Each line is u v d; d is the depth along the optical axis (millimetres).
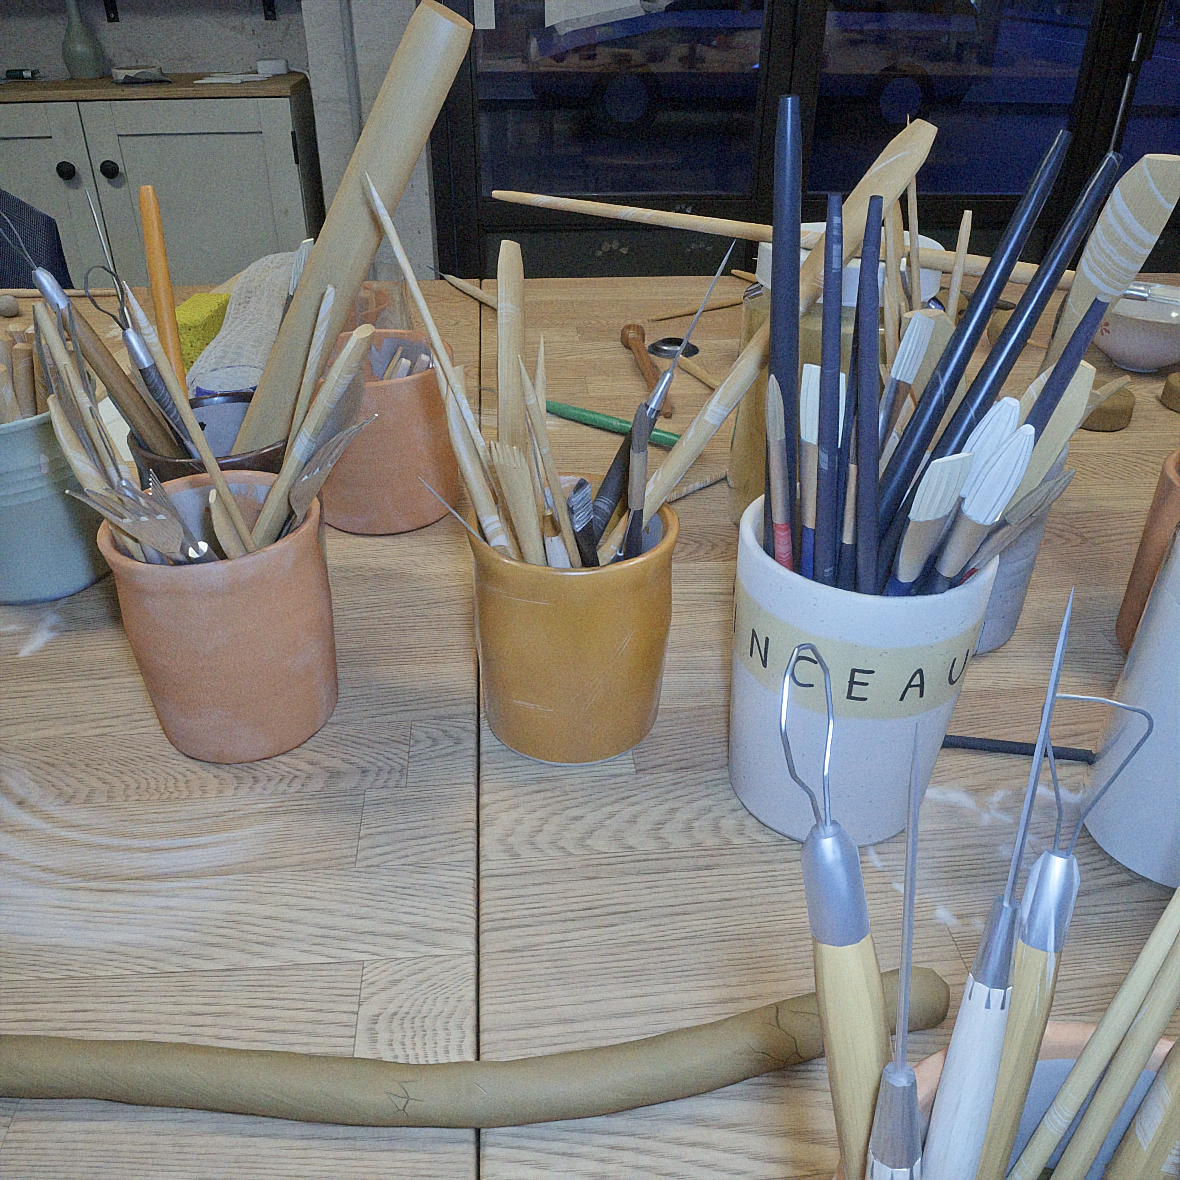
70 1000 345
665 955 365
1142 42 2128
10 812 421
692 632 539
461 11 1985
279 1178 295
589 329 968
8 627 535
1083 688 501
